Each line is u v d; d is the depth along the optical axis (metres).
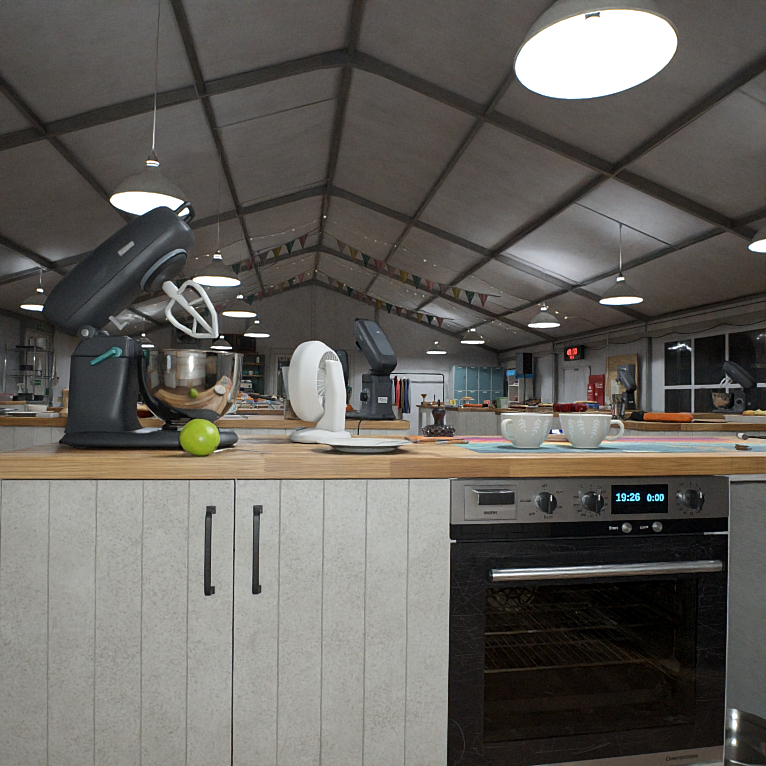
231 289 11.768
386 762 1.072
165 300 10.840
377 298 13.228
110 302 1.197
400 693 1.079
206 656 1.030
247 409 4.740
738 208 4.782
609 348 9.208
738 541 1.657
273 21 3.894
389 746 1.074
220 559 1.038
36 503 0.996
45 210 5.541
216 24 3.744
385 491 1.085
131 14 3.394
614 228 5.901
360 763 1.065
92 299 1.178
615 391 8.816
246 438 1.504
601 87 1.602
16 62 3.459
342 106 5.334
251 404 5.024
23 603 0.988
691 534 1.224
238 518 1.045
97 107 4.209
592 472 1.129
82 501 1.007
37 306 7.019
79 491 1.007
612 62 1.565
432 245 8.402
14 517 0.990
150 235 1.193
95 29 3.407
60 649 0.995
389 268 9.238
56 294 1.172
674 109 3.914
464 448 1.294
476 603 1.105
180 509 1.031
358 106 5.358
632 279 7.040
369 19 4.122
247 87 4.621
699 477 1.179
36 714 0.986
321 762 1.055
